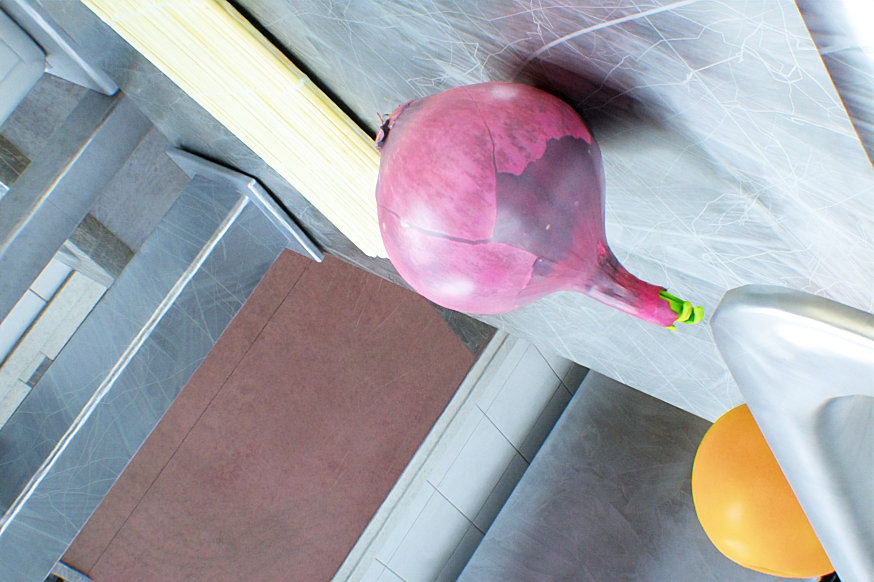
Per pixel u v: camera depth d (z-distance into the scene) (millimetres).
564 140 365
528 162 357
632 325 535
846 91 244
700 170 377
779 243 388
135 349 688
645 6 318
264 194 701
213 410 2233
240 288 730
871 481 218
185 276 700
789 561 456
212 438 2253
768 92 319
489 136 359
